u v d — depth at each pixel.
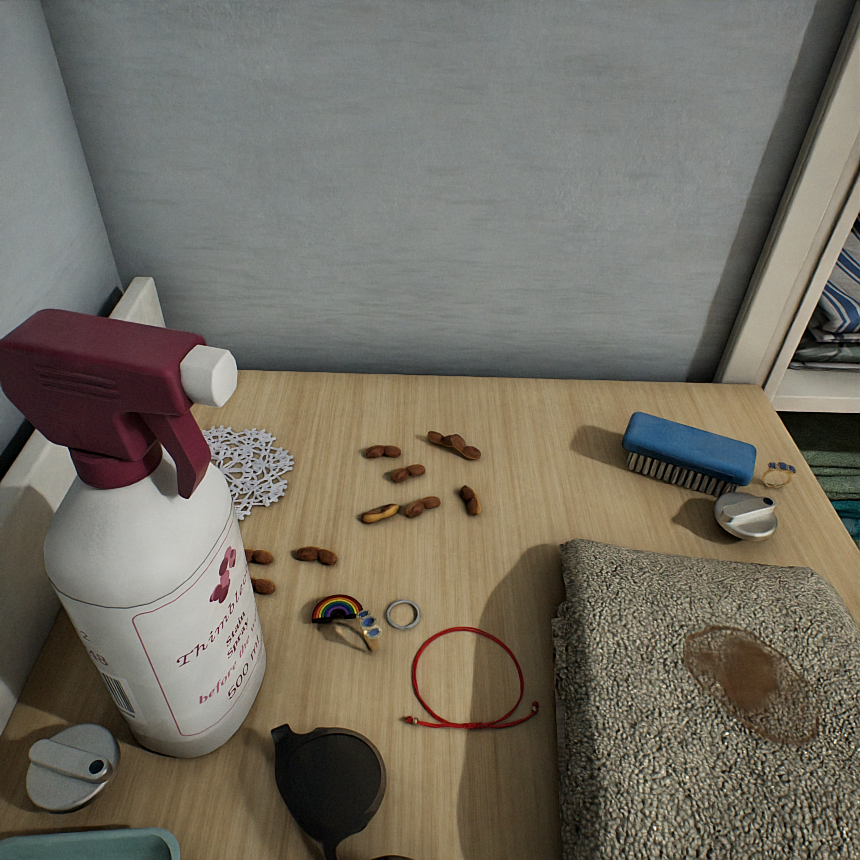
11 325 0.429
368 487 0.514
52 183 0.473
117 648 0.291
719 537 0.491
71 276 0.502
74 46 0.469
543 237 0.562
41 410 0.246
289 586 0.445
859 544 0.967
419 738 0.374
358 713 0.383
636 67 0.480
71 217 0.500
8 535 0.366
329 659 0.407
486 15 0.459
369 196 0.539
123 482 0.262
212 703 0.337
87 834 0.314
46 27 0.460
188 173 0.526
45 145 0.462
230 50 0.471
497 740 0.375
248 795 0.348
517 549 0.475
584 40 0.469
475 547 0.475
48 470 0.405
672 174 0.529
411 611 0.434
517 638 0.423
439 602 0.440
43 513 0.400
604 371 0.651
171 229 0.555
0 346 0.231
